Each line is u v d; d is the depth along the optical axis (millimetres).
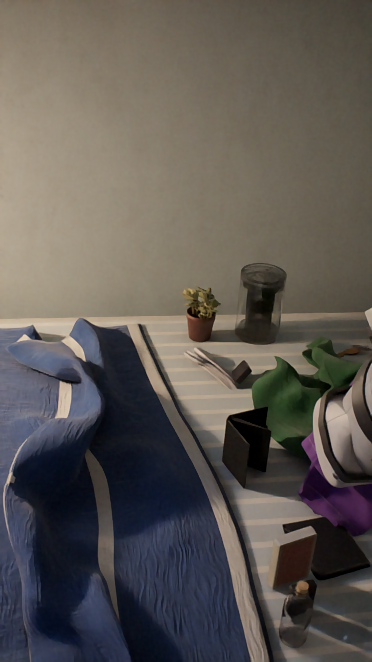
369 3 1631
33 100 1637
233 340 1742
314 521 1243
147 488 1286
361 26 1654
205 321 1692
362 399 700
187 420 1476
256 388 1512
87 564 1134
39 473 1234
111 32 1589
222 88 1681
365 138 1785
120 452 1358
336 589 1141
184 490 1287
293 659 1033
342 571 1163
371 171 1829
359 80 1714
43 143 1687
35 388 1533
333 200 1854
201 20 1602
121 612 1072
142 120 1692
